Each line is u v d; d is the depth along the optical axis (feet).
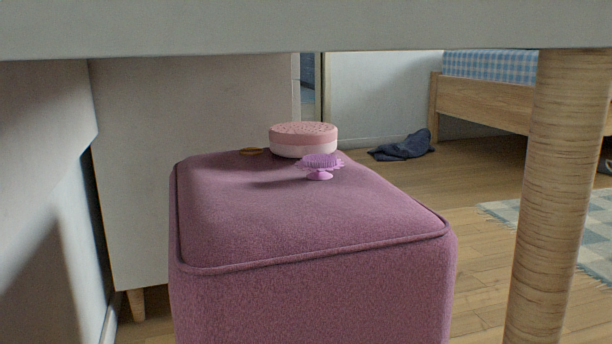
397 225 1.396
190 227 1.380
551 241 0.834
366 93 8.097
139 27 0.491
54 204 2.105
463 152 7.924
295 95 3.054
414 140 7.832
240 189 1.628
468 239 4.467
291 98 3.014
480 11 0.617
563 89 0.755
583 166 0.782
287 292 1.242
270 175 1.905
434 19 0.599
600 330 3.030
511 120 6.449
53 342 1.875
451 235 1.444
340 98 7.967
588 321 3.131
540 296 0.874
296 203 1.468
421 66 8.288
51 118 1.728
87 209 2.790
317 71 7.965
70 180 2.448
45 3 0.457
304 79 18.948
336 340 1.345
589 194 0.817
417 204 1.578
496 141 8.746
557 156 0.789
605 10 0.685
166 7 0.493
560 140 0.779
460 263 3.989
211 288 1.175
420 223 1.419
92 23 0.475
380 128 8.392
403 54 8.103
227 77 2.842
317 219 1.366
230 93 2.877
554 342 0.908
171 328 3.131
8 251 1.516
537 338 0.902
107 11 0.476
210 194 1.572
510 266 3.920
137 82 2.684
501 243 4.366
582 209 0.814
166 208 2.963
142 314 3.196
